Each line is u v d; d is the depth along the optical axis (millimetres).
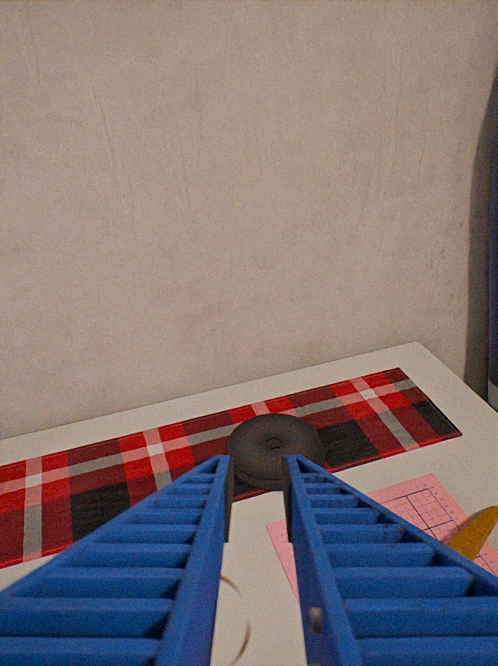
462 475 683
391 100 722
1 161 612
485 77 748
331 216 778
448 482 675
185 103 644
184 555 86
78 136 624
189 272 751
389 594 77
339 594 71
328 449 732
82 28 575
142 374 807
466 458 707
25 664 58
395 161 768
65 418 802
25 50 568
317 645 74
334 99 697
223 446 747
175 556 86
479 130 786
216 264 758
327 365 896
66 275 699
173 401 836
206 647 84
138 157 657
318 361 901
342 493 124
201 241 734
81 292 716
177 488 125
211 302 784
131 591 77
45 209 652
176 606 68
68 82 595
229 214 728
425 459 709
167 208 698
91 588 77
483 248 895
